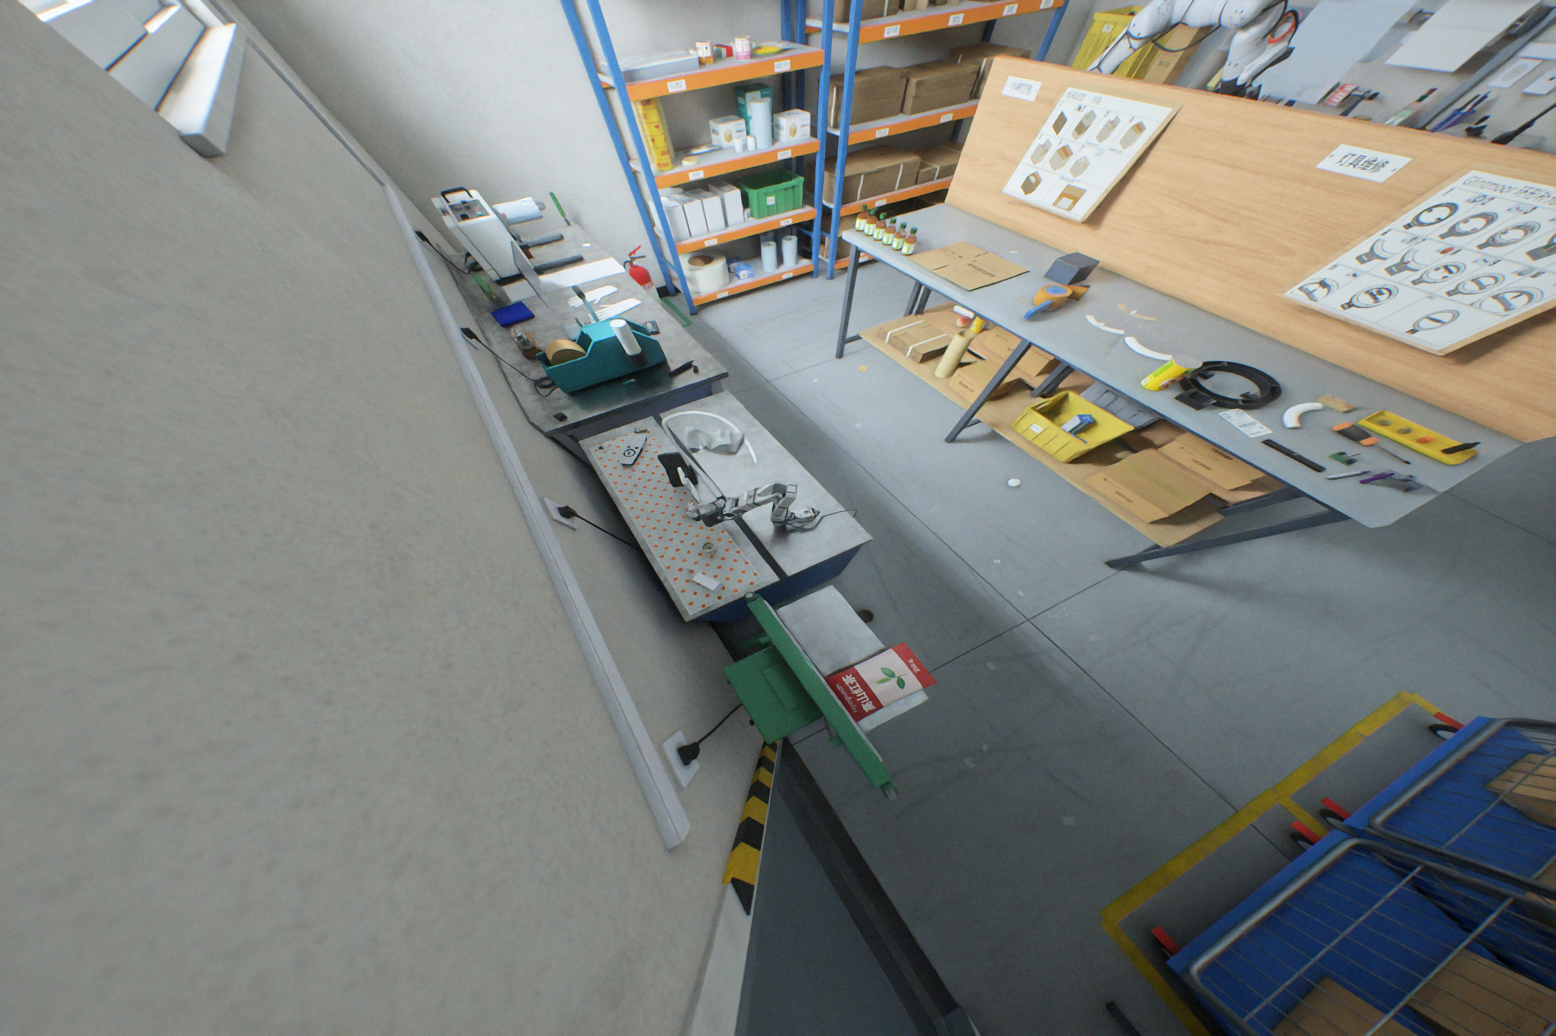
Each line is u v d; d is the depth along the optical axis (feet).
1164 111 3.490
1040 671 4.632
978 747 4.267
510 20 4.924
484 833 0.838
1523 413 2.974
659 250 8.160
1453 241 2.740
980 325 7.019
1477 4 4.811
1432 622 4.703
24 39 1.170
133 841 0.473
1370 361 3.413
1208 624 4.815
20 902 0.396
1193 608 4.924
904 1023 2.744
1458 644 4.565
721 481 3.387
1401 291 2.976
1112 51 3.635
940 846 3.854
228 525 0.792
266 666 0.697
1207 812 3.890
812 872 3.088
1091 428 5.651
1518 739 3.478
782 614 2.815
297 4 4.256
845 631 2.730
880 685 2.384
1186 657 4.634
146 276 1.005
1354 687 4.389
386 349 1.939
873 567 5.421
